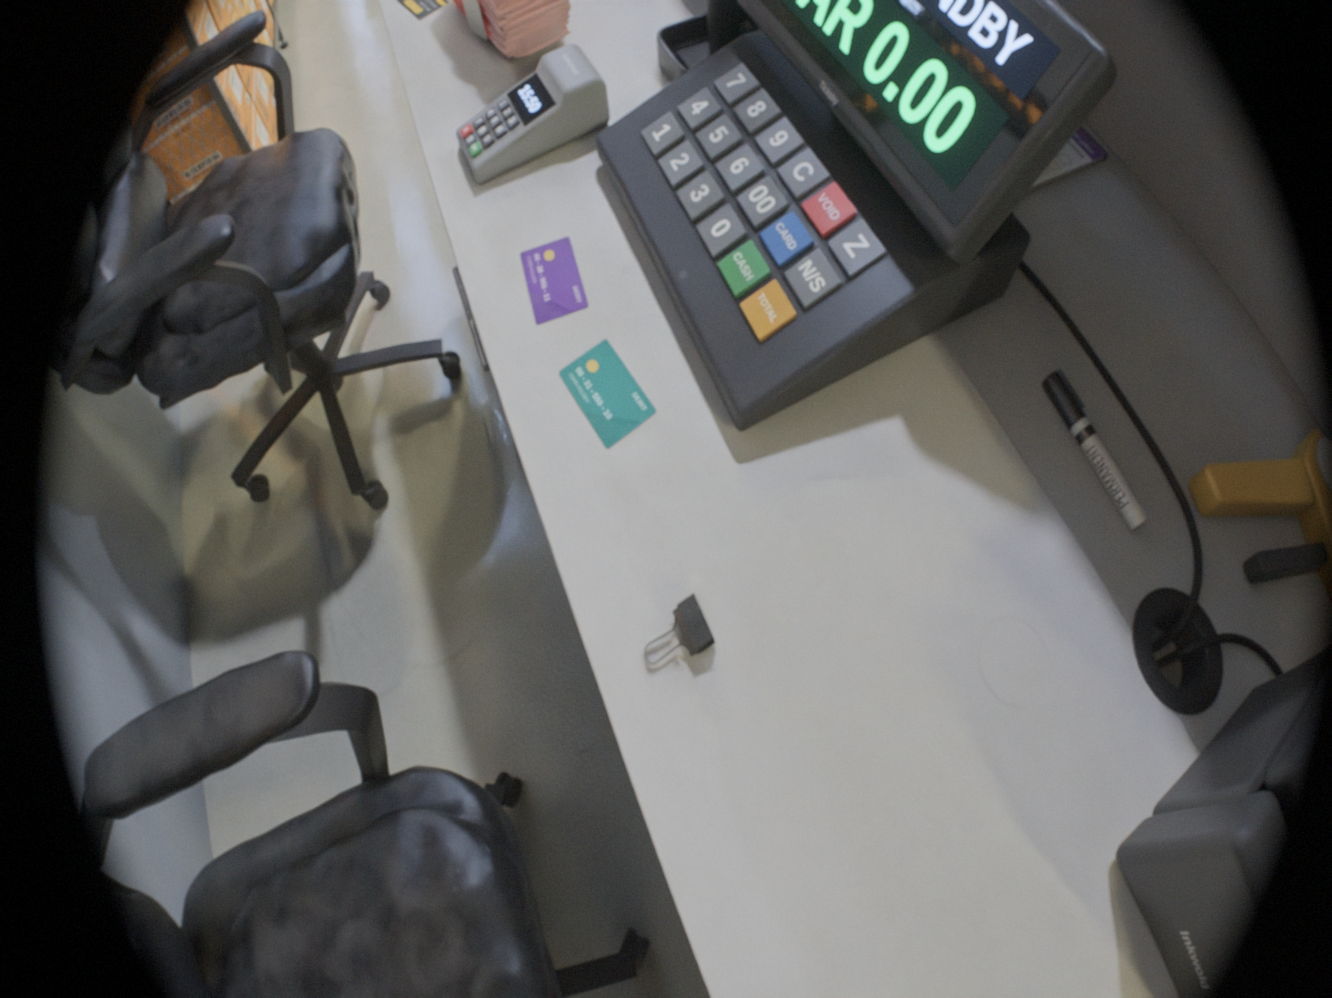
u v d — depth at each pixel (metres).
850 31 0.465
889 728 0.405
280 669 0.503
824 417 0.499
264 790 1.111
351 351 1.518
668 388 0.514
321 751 1.141
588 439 0.497
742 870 0.375
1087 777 0.386
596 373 0.521
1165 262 0.563
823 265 0.479
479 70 0.705
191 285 0.927
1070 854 0.368
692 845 0.381
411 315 1.555
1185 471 0.472
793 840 0.381
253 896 0.592
